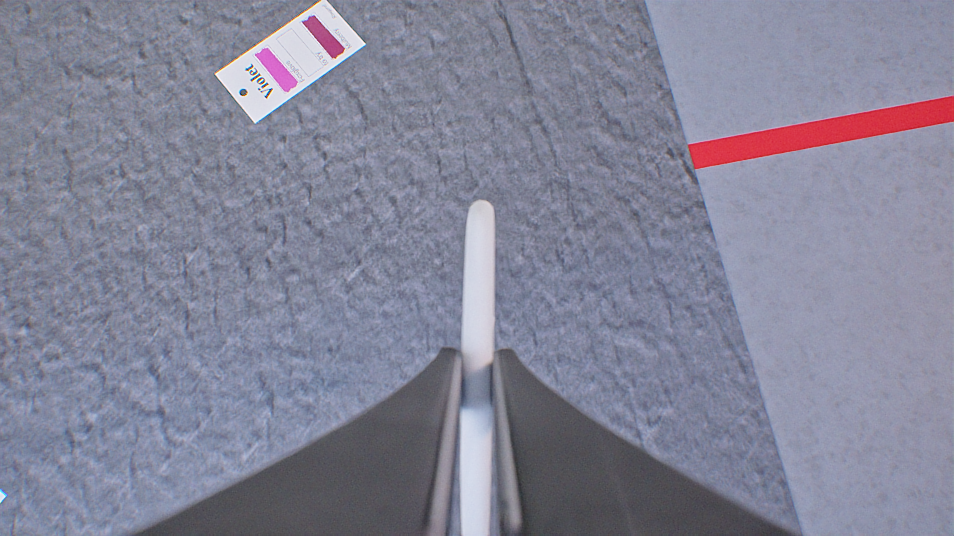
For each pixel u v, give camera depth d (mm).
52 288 483
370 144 508
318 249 487
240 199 498
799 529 431
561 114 511
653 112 510
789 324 468
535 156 502
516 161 502
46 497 446
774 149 502
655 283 475
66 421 458
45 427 458
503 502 86
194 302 478
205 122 515
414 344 467
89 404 461
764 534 68
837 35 526
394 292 477
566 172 498
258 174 503
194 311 477
